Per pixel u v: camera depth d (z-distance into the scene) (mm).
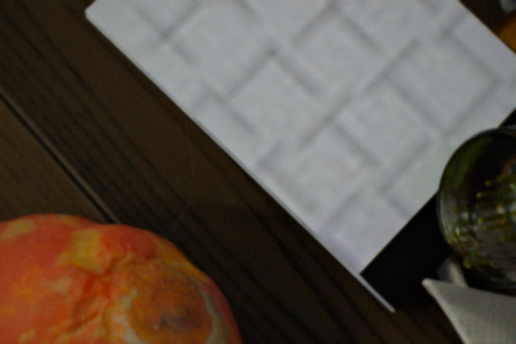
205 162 608
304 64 562
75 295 470
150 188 603
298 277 580
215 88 557
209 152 611
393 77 564
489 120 563
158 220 595
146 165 609
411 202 554
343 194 552
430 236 550
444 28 570
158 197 601
